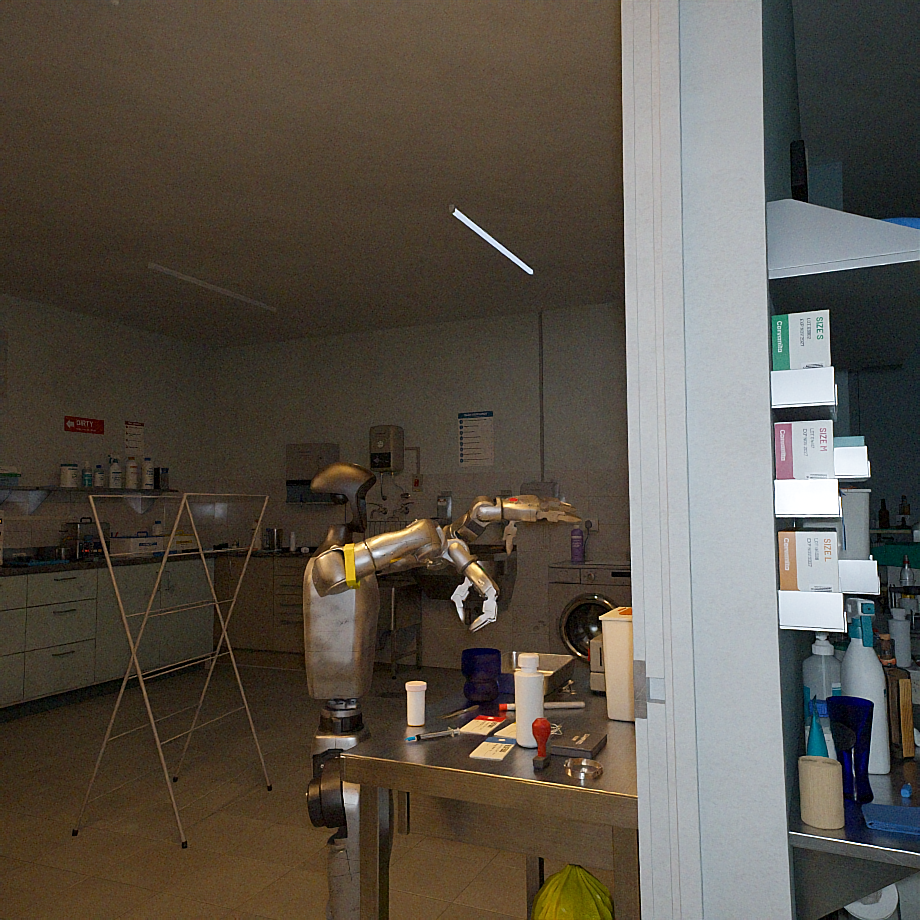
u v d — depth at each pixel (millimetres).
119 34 2526
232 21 2456
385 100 2917
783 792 915
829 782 1019
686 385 981
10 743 4352
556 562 5852
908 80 2853
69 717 4866
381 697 5232
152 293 5460
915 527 3748
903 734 1297
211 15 2428
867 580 1524
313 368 6849
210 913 2486
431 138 3213
